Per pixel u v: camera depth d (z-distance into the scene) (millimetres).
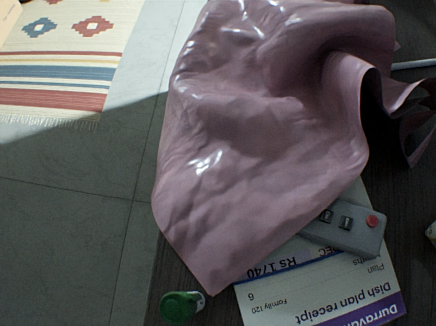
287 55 321
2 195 957
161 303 153
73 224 920
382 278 271
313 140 303
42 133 1045
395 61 371
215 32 378
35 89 1116
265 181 288
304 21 310
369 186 309
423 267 274
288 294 271
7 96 1110
